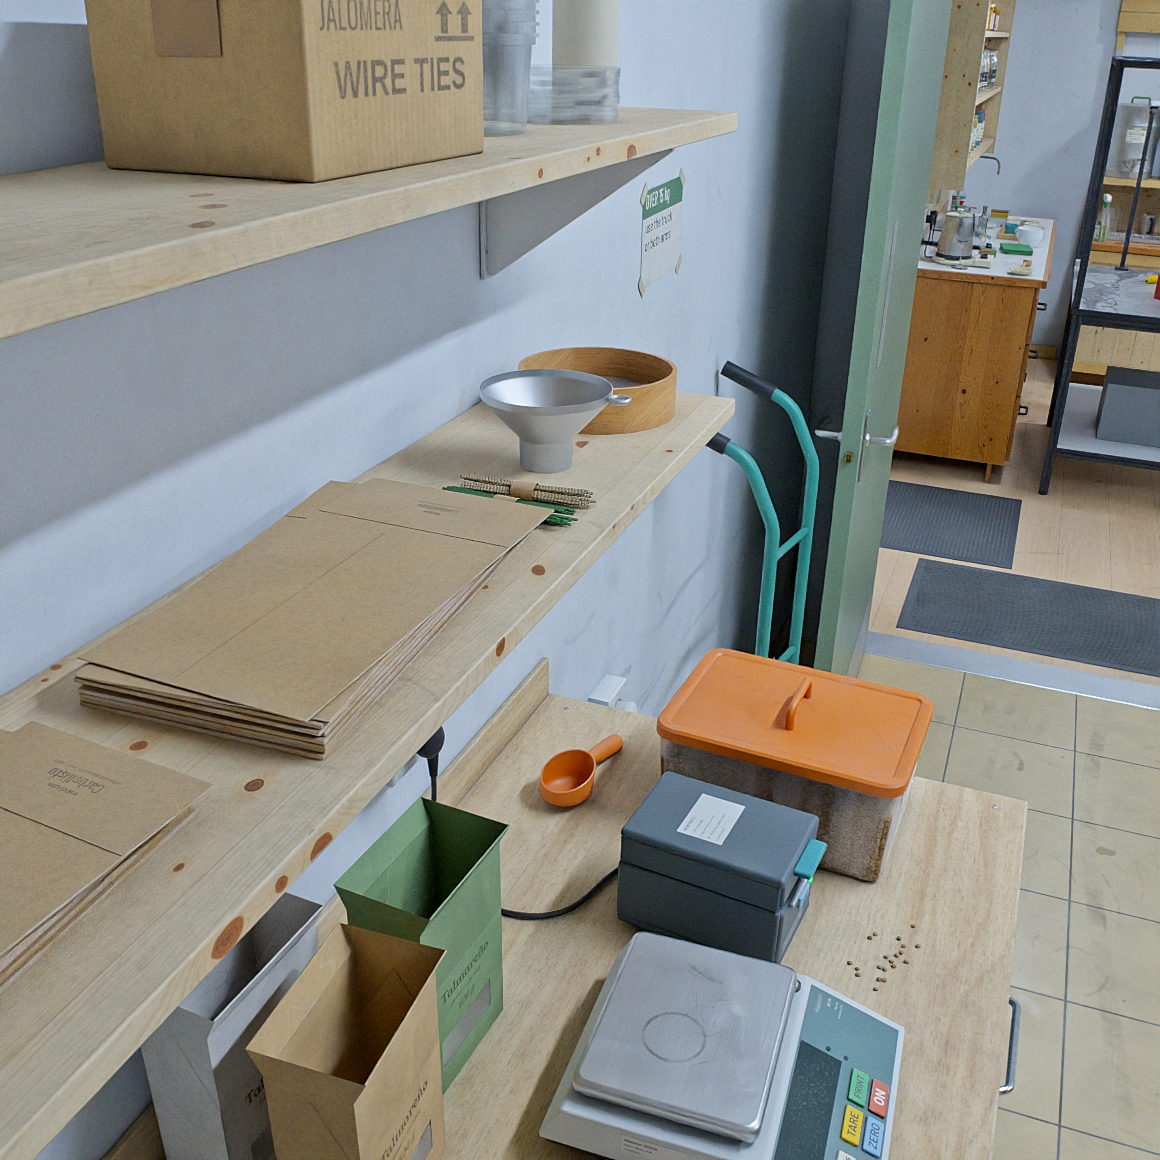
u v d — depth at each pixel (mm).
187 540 904
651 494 1119
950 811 1472
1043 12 6281
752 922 1184
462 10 741
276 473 999
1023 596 4049
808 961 1232
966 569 4242
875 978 1211
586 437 1236
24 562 753
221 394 911
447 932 1006
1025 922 2571
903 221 2493
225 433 924
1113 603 4007
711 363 2286
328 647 762
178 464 878
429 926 970
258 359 947
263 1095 944
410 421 1203
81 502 791
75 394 768
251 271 917
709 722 1385
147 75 661
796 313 2990
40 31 686
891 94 2077
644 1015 1048
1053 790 3023
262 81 631
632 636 2110
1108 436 4894
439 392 1251
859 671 3569
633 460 1174
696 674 1481
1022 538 4519
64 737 660
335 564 877
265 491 989
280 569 868
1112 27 6185
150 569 870
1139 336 6214
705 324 2194
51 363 744
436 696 762
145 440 840
